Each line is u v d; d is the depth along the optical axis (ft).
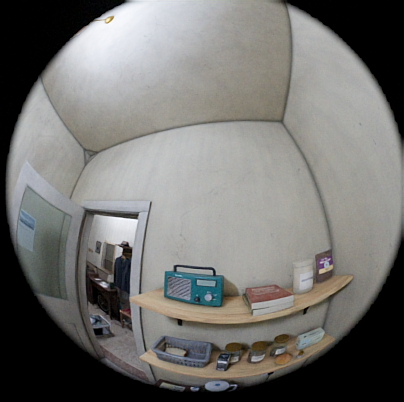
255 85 2.347
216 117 3.370
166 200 2.417
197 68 2.070
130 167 3.158
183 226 2.103
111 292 4.678
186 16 0.697
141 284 1.627
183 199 2.369
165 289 1.263
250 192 2.221
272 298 0.817
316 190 1.964
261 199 2.117
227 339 0.956
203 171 2.626
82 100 1.992
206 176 2.549
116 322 3.271
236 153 2.744
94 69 1.283
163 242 2.002
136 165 3.141
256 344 0.641
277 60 1.550
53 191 1.525
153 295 1.203
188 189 2.462
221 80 2.349
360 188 0.789
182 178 2.623
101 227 8.086
